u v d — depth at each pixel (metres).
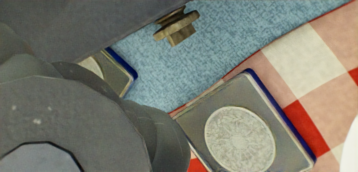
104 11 0.216
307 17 0.295
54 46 0.234
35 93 0.050
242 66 0.320
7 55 0.053
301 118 0.315
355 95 0.297
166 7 0.205
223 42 0.322
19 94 0.050
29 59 0.054
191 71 0.338
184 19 0.220
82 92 0.050
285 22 0.301
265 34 0.309
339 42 0.290
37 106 0.050
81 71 0.100
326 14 0.288
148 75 0.353
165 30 0.220
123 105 0.102
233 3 0.310
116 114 0.050
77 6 0.221
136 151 0.050
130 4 0.210
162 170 0.103
